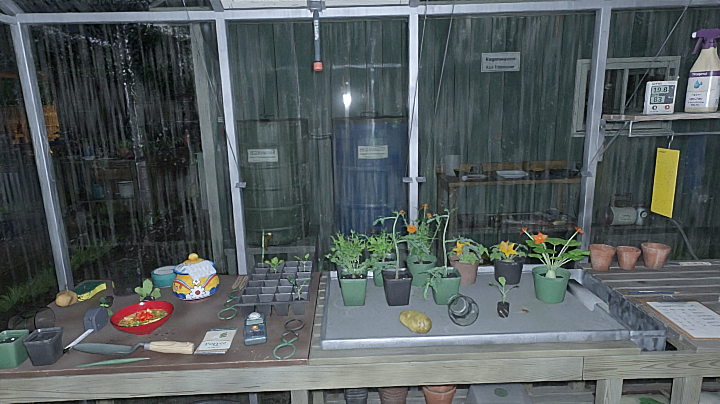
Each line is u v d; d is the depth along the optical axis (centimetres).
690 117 145.5
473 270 153.8
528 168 359.0
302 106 360.8
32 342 113.5
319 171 375.4
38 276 382.2
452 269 146.1
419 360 115.6
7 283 351.9
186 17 154.5
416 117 163.2
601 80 161.8
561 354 116.0
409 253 174.7
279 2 150.2
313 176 373.2
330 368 115.3
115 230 548.1
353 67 355.3
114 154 665.0
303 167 320.4
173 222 576.7
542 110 365.6
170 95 1386.3
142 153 600.2
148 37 2061.6
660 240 344.0
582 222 173.7
